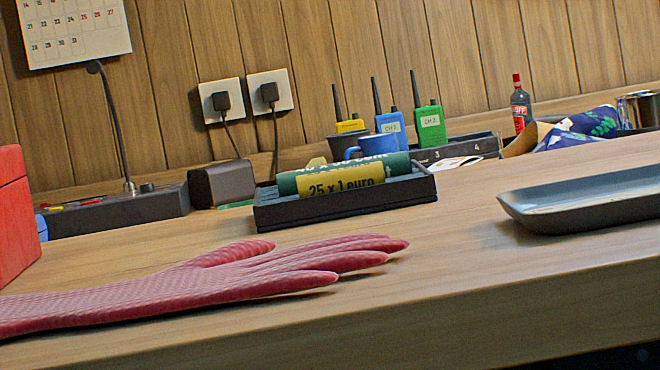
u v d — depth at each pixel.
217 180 2.809
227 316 0.709
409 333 0.667
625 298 0.669
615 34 3.001
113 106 2.778
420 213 0.972
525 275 0.675
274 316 0.686
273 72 2.961
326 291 0.730
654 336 0.671
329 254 0.764
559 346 0.670
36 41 2.938
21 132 2.979
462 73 2.997
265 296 0.729
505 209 0.855
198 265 0.844
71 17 2.936
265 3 2.973
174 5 2.966
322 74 2.988
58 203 2.835
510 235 0.805
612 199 0.842
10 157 1.068
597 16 2.997
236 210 1.213
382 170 1.031
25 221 1.080
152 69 2.976
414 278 0.722
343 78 2.990
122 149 2.809
